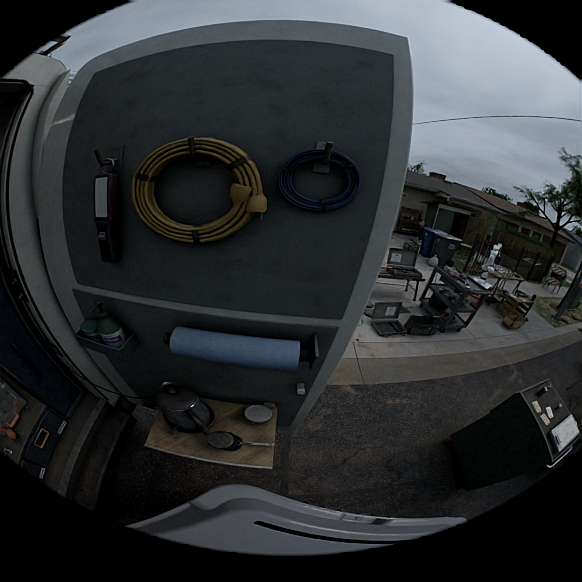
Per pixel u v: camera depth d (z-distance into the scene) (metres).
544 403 0.527
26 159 0.332
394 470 0.827
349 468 0.909
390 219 0.428
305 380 0.666
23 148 0.291
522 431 0.450
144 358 0.658
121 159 0.364
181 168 0.384
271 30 0.207
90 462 0.362
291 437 1.234
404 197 9.404
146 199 0.376
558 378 1.313
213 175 0.393
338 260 0.468
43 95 0.199
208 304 0.528
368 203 0.412
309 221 0.432
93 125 0.314
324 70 0.277
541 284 5.338
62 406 0.575
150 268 0.488
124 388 0.830
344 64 0.264
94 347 0.513
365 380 1.907
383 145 0.356
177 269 0.487
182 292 0.515
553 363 1.658
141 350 0.636
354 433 1.275
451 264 5.667
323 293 0.505
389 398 1.656
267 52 0.250
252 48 0.242
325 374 0.654
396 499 0.492
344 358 2.223
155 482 0.552
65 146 0.333
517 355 2.056
